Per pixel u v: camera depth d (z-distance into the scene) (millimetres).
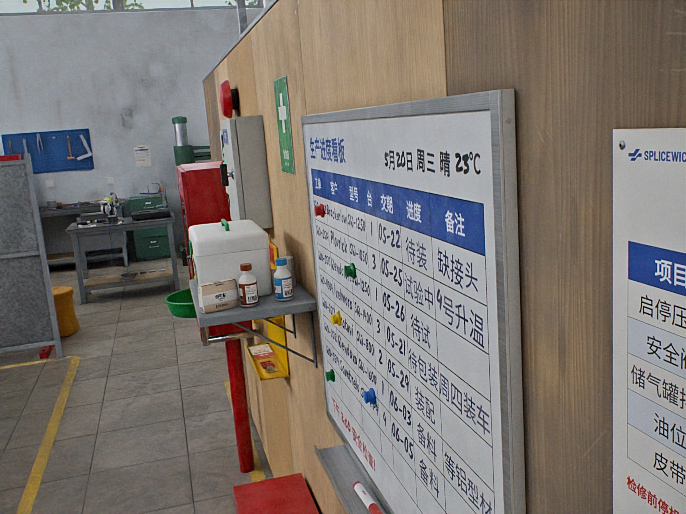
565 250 610
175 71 9522
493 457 774
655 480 524
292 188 1822
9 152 9105
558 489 674
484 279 740
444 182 811
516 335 703
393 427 1140
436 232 854
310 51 1438
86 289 7187
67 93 9195
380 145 1022
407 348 1019
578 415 623
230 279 1685
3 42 8889
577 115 568
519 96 653
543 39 602
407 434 1071
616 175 524
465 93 762
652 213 491
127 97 9409
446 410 897
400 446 1115
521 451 729
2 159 5285
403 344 1034
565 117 585
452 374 861
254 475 3367
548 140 614
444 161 803
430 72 848
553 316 643
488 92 671
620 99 514
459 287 807
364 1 1059
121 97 9388
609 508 594
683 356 478
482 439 797
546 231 636
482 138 703
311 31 1408
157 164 9663
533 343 685
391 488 1198
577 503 643
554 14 581
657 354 504
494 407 755
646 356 516
